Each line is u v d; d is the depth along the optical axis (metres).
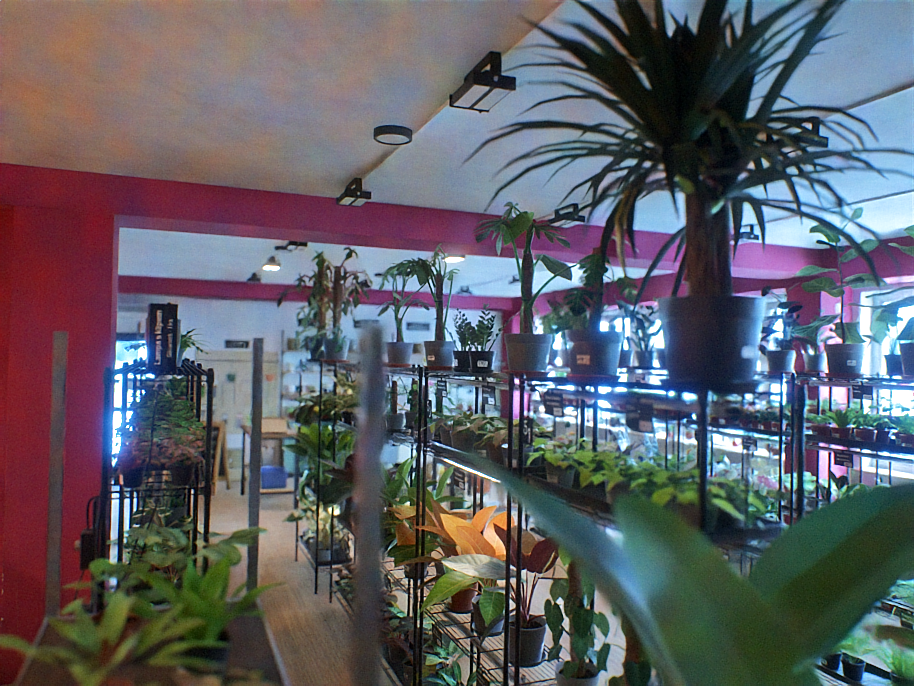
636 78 1.604
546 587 5.698
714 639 0.997
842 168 1.673
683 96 1.892
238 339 10.549
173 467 2.309
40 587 3.939
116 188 4.101
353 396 5.303
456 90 2.495
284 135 3.296
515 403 11.858
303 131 3.230
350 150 3.517
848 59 2.350
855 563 1.165
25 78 2.661
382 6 2.055
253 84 2.675
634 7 1.616
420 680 3.377
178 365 3.285
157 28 2.225
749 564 6.460
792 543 1.332
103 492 2.197
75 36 2.294
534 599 5.409
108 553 4.356
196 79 2.637
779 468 4.221
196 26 2.206
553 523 1.025
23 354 3.917
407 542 3.533
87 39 2.314
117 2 2.063
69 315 4.004
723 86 1.680
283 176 4.064
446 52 2.358
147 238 6.428
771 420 4.374
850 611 1.009
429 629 3.967
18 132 3.332
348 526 4.994
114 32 2.259
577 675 2.370
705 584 1.052
